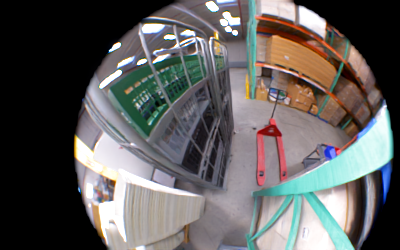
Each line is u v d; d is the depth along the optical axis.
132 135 0.082
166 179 1.445
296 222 0.210
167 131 0.413
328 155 0.798
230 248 0.741
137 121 0.109
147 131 0.156
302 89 1.881
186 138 0.395
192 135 0.453
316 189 0.159
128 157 0.411
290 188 0.337
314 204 0.155
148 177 0.732
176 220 0.528
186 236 0.892
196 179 0.429
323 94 1.667
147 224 0.189
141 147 0.116
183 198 0.759
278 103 2.951
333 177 0.099
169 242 0.450
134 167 0.498
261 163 1.715
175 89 0.286
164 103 0.280
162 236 0.413
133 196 0.181
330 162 0.121
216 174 1.006
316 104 2.305
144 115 0.211
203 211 1.330
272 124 1.751
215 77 0.512
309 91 1.885
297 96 2.250
